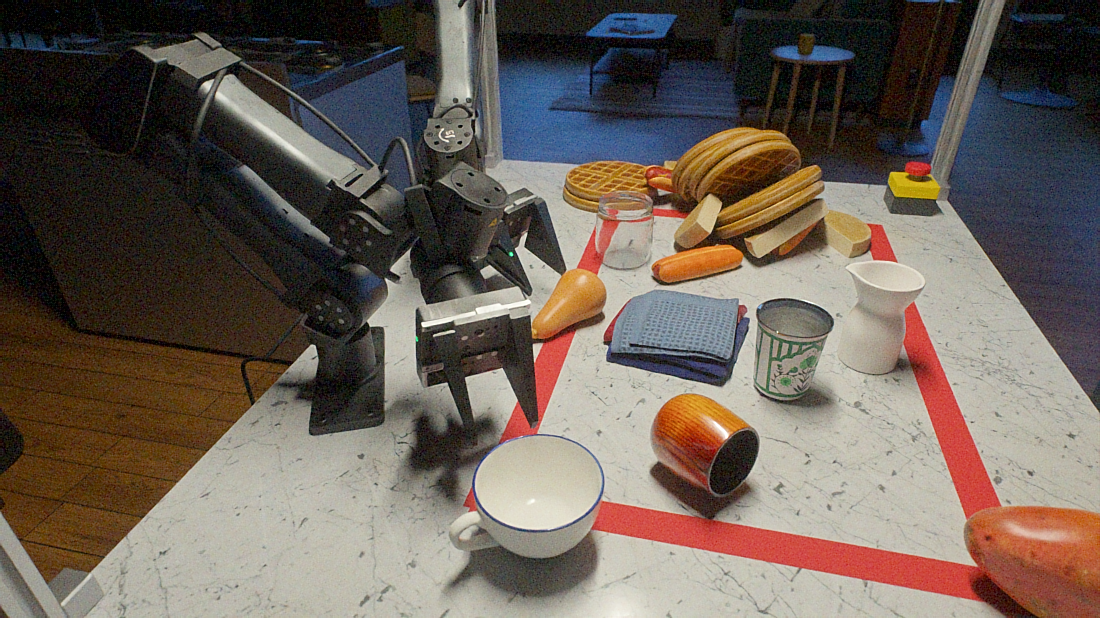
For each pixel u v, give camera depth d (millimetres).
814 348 692
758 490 627
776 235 996
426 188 602
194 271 1941
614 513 604
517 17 6664
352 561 562
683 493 624
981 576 547
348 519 600
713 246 1003
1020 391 753
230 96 614
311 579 547
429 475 645
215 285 1949
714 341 770
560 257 889
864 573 550
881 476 642
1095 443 681
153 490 1630
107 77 598
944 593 534
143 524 597
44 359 2101
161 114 643
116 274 2026
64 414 1875
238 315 1990
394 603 528
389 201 639
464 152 822
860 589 537
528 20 6658
